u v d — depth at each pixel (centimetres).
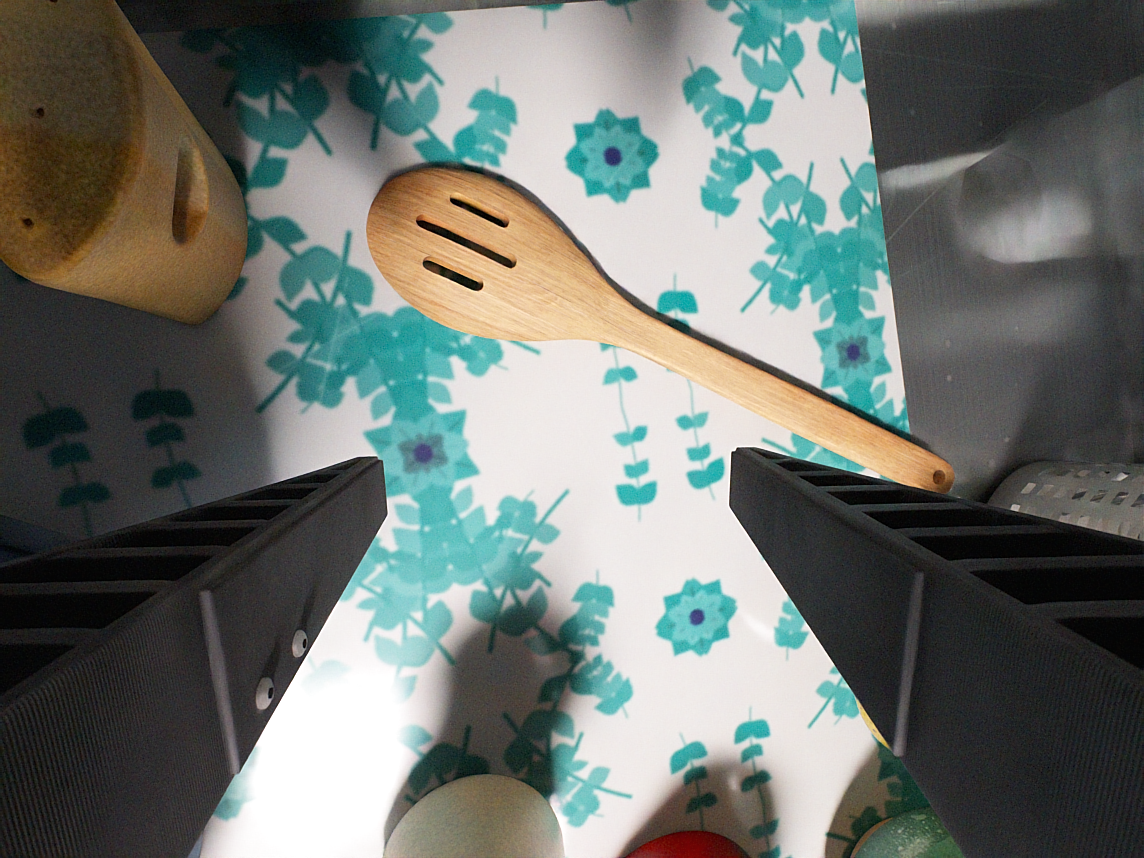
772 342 28.9
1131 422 35.2
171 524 8.1
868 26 29.0
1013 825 5.1
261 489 9.9
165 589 5.9
